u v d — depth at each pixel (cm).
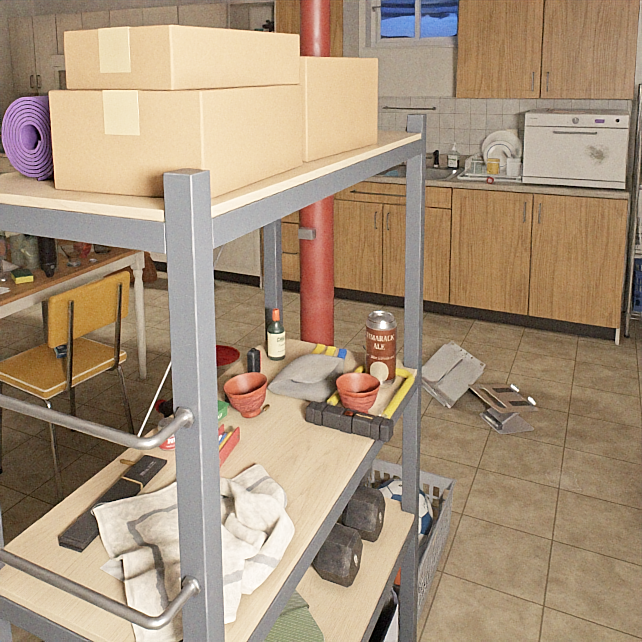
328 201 162.1
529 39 398.9
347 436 121.7
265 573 86.6
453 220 406.7
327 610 126.9
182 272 65.1
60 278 278.5
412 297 146.3
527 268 390.6
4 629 91.4
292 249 461.9
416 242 144.1
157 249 66.2
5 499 246.5
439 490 248.3
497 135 434.4
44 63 582.8
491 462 265.5
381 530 148.7
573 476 255.7
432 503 241.0
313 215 161.6
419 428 152.5
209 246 66.6
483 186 394.4
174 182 64.0
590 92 387.9
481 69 414.2
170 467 112.9
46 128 82.5
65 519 100.1
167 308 442.9
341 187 98.9
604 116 363.1
